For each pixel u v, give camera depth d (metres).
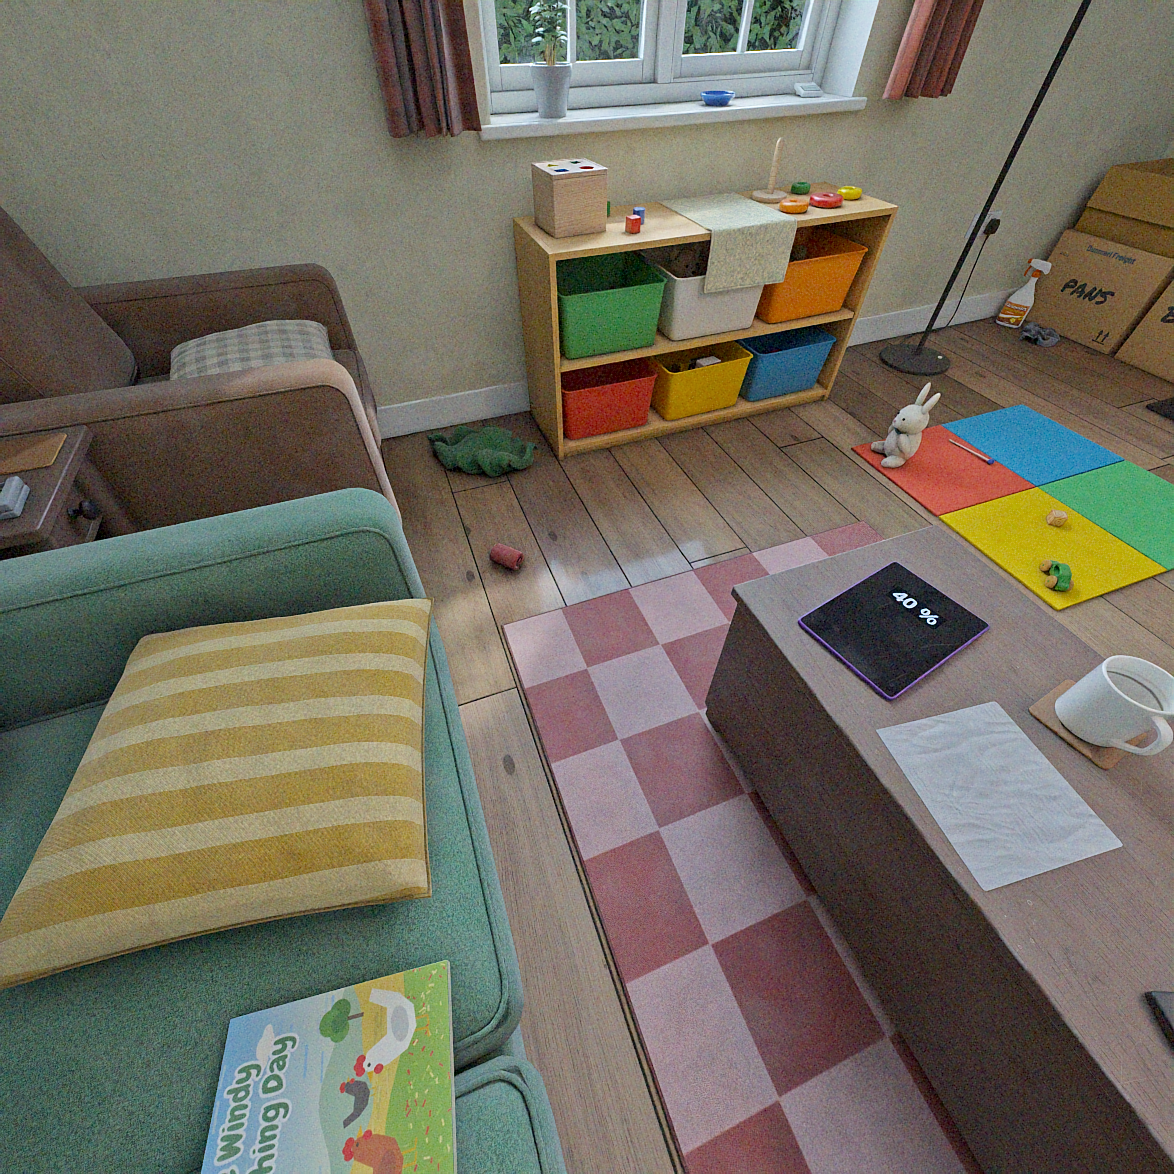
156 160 1.286
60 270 1.362
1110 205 2.217
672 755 1.126
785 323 1.809
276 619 0.711
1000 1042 0.606
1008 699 0.729
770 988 0.863
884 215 1.670
